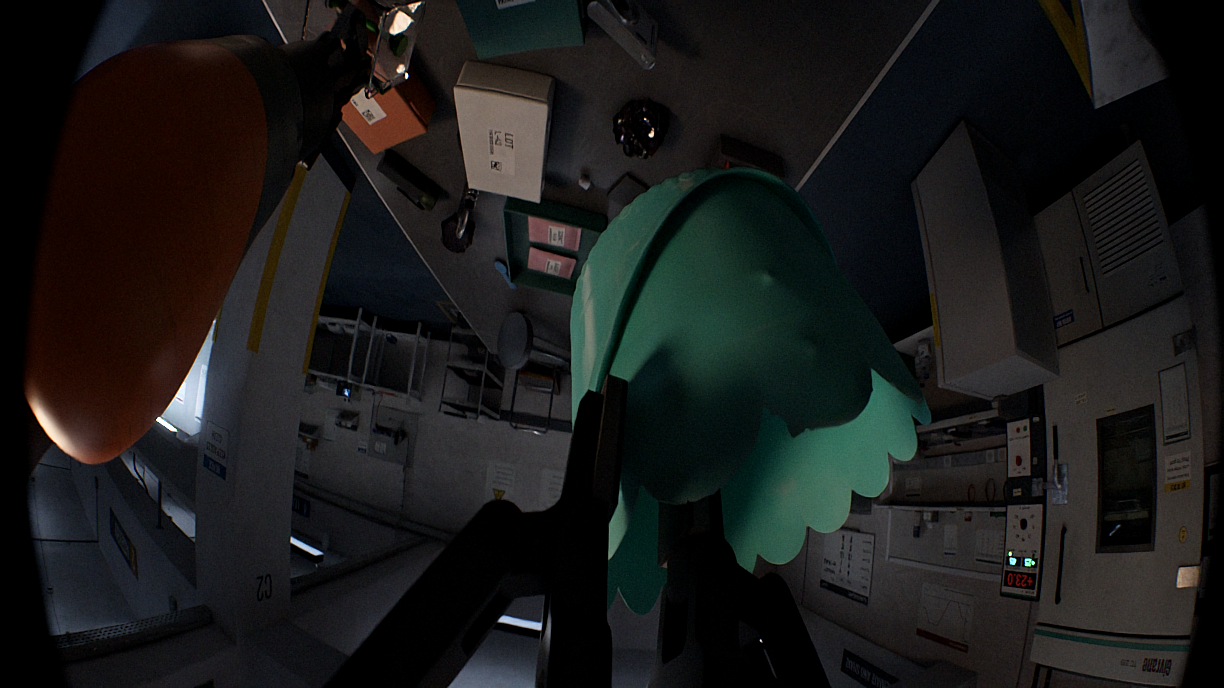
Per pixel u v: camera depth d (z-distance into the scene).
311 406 4.353
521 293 1.085
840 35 0.280
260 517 1.218
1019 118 0.665
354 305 4.048
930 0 0.187
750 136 0.459
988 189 0.806
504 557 0.067
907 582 2.486
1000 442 1.680
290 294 1.394
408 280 3.271
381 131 0.420
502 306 1.196
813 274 0.115
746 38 0.326
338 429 4.390
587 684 0.055
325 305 4.109
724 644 0.070
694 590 0.078
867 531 3.183
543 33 0.310
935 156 1.081
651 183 0.594
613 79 0.413
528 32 0.308
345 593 2.083
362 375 4.550
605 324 0.147
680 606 0.090
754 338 0.102
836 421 0.082
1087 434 0.568
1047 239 0.799
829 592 3.641
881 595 2.794
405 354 4.685
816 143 0.433
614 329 0.133
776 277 0.113
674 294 0.125
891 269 1.972
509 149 0.477
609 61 0.388
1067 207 0.638
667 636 0.088
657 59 0.378
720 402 0.098
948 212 1.043
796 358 0.095
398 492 4.426
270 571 1.265
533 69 0.403
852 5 0.243
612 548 0.107
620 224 0.166
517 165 0.509
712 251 0.127
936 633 2.002
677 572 0.091
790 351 0.096
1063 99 0.420
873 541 3.048
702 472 0.092
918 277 1.933
